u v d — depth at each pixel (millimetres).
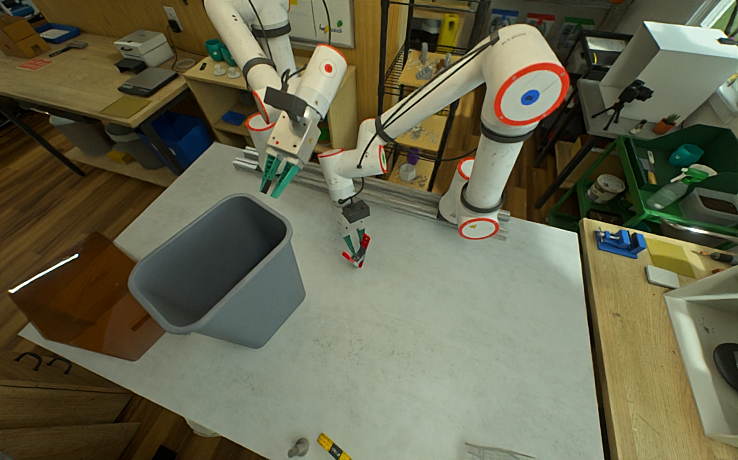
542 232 1050
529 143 2612
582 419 714
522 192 2254
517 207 2163
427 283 932
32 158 2513
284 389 755
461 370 780
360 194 1112
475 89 3170
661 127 1479
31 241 1996
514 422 711
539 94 471
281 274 653
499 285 927
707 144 1313
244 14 776
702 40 1370
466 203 765
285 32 854
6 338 1610
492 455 673
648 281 956
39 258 1915
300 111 524
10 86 1537
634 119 1587
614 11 2687
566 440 689
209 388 757
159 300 556
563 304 889
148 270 561
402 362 793
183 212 1112
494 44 530
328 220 1087
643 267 990
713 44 1343
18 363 1111
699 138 1304
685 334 851
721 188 1134
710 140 1296
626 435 713
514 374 774
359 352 808
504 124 533
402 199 1148
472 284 930
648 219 1152
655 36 1399
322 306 888
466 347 815
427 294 910
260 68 655
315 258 989
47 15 1948
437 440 690
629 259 1009
